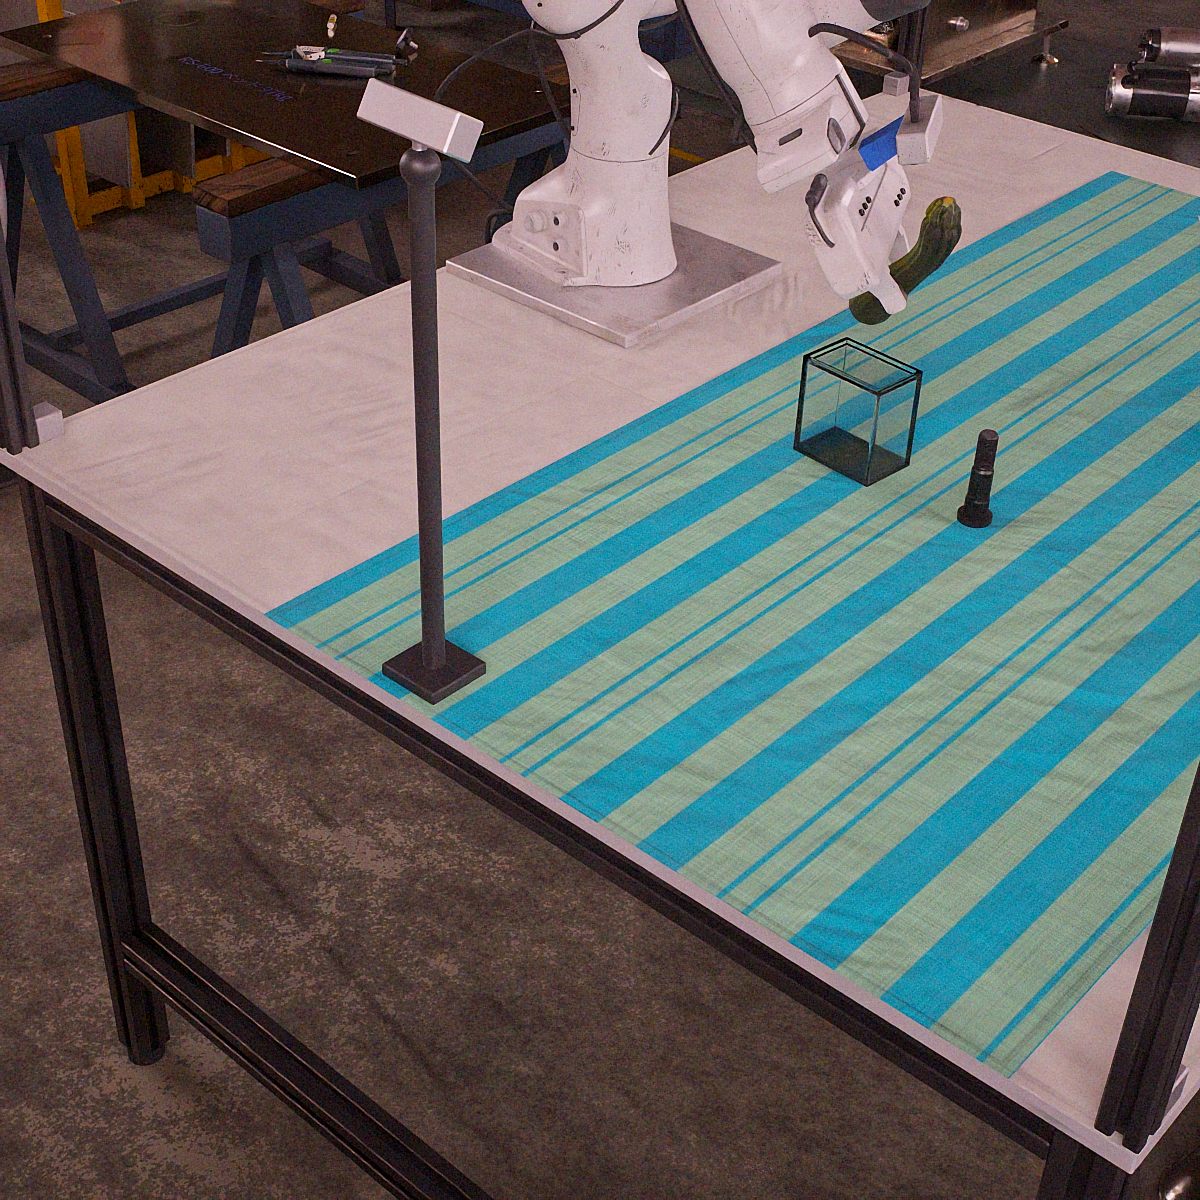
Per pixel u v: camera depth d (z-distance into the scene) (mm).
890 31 3358
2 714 2716
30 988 2261
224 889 2419
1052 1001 1146
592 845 1325
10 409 1653
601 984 2296
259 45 3398
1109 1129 1054
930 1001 1143
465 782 1395
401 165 1169
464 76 3285
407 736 1426
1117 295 2055
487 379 1837
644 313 1944
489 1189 2031
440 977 2298
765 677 1424
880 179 1503
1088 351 1932
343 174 2874
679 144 4850
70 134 4116
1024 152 2439
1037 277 2090
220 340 3145
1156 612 1518
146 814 2539
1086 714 1397
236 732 2698
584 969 2317
